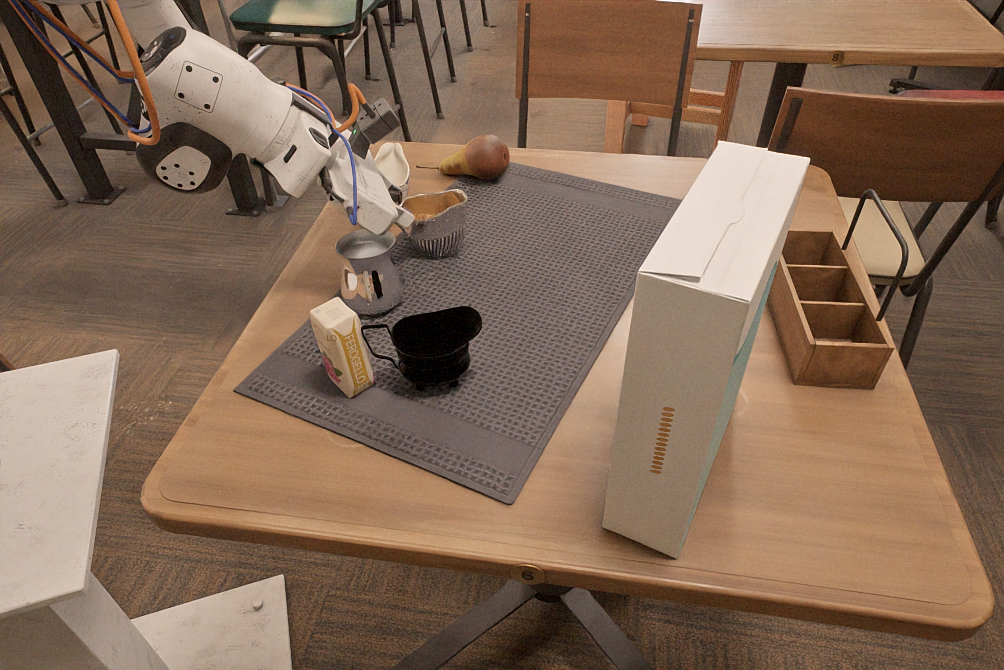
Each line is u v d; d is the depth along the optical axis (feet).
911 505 2.073
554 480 2.160
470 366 2.529
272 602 4.420
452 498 2.118
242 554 4.724
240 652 4.192
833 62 4.831
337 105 10.134
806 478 2.150
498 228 3.207
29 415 2.619
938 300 6.573
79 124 7.732
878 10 5.335
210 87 2.284
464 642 4.018
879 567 1.928
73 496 2.342
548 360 2.544
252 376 2.515
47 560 2.168
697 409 1.553
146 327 6.508
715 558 1.954
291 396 2.435
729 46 4.881
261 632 4.279
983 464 5.167
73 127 7.651
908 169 3.622
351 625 4.341
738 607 1.922
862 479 2.144
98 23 12.721
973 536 4.729
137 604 4.480
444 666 4.144
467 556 1.982
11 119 7.469
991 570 4.546
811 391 2.420
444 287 2.884
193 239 7.592
